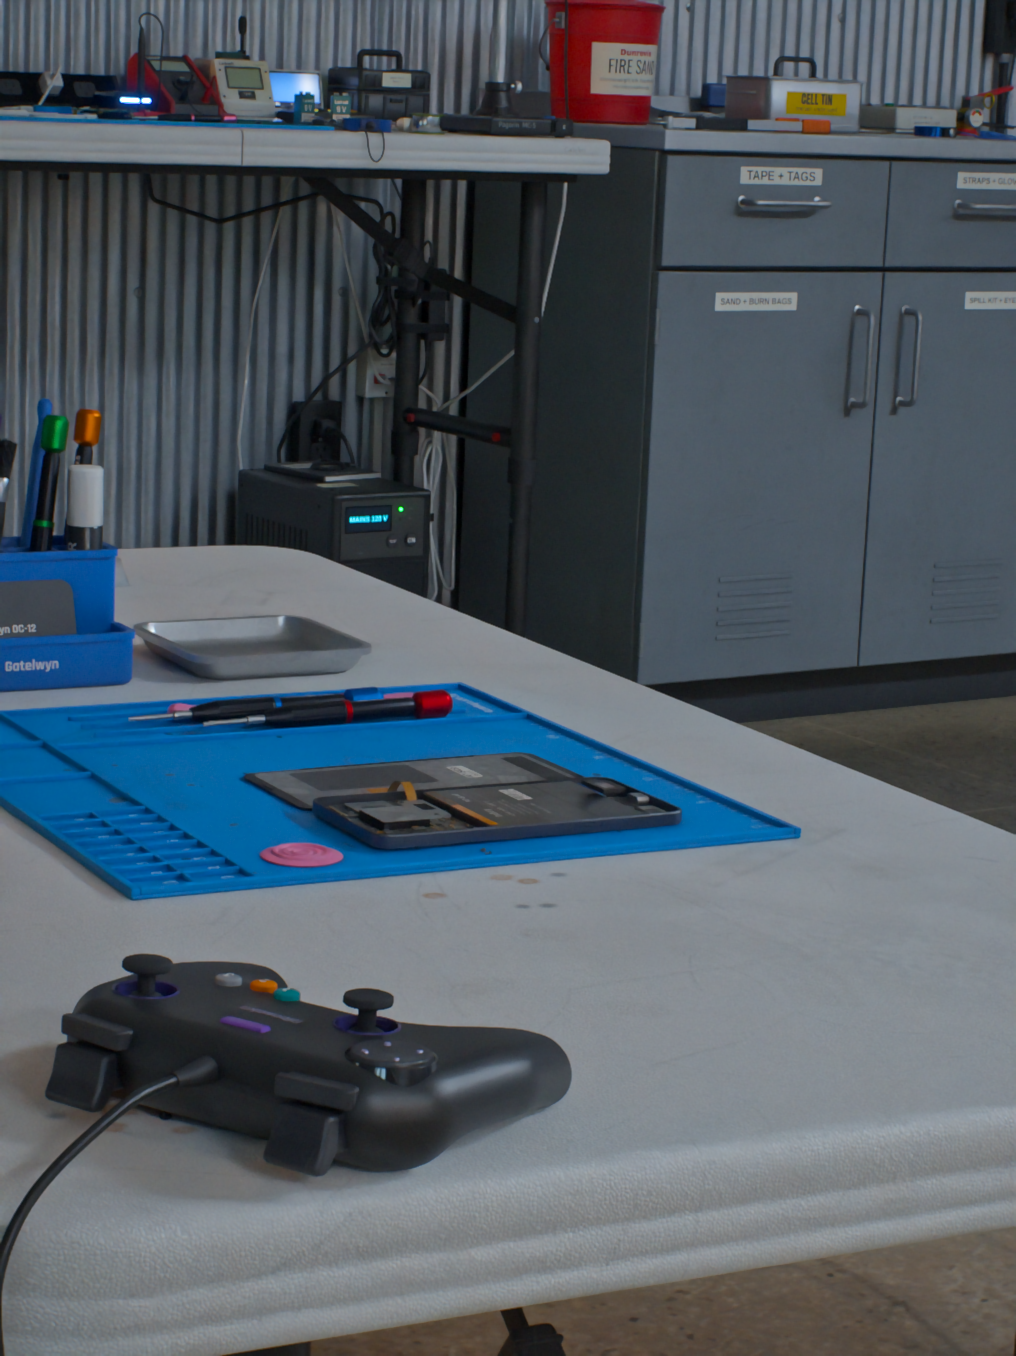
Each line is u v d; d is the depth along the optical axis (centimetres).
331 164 390.7
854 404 453.6
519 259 425.2
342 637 175.9
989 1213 103.7
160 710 158.5
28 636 163.8
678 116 472.0
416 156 397.3
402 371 455.2
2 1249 88.4
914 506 465.4
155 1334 90.1
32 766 145.9
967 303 463.5
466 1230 94.2
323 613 191.8
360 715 158.0
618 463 442.8
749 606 451.2
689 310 435.3
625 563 443.1
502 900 126.6
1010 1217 104.1
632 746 157.1
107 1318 89.4
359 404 471.8
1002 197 463.4
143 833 134.1
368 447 474.2
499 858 131.9
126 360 449.4
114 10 437.7
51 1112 98.7
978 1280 248.8
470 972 116.2
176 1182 93.0
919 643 471.3
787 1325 238.1
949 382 464.6
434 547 462.8
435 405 479.7
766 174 438.2
